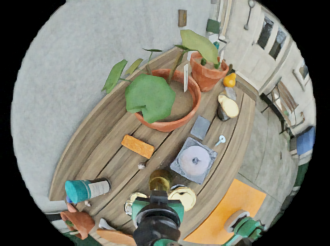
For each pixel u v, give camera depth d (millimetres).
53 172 148
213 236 143
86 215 157
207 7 270
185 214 209
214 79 307
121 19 136
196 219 192
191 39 107
